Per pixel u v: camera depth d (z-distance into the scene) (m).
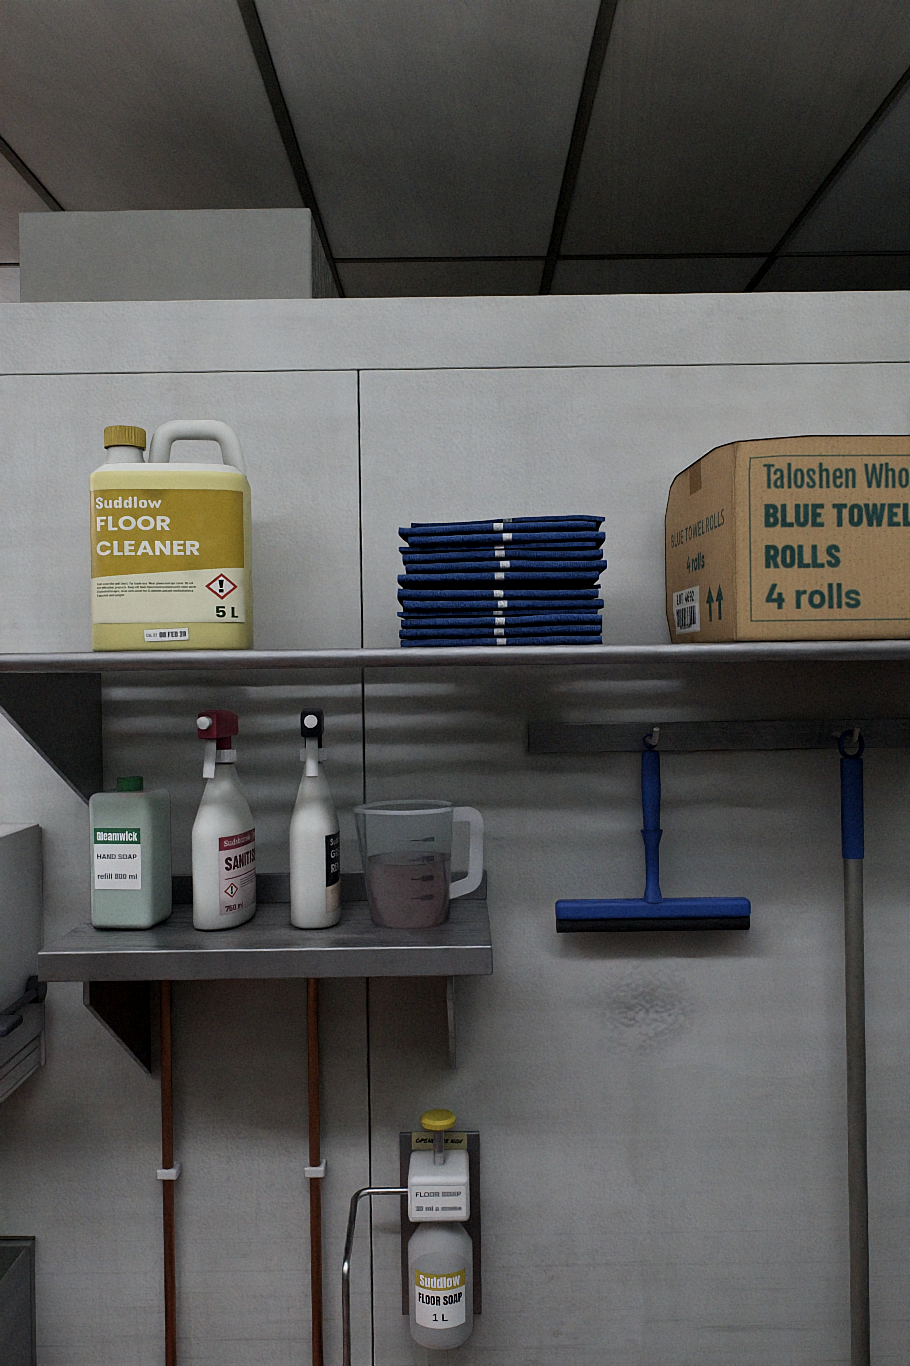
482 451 1.486
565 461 1.486
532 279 3.107
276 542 1.486
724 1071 1.491
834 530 1.153
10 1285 1.409
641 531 1.487
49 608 1.486
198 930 1.324
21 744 1.487
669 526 1.419
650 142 2.312
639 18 1.871
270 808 1.488
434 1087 1.491
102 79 2.037
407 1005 1.490
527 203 2.603
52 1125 1.490
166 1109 1.463
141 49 1.941
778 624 1.149
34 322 1.485
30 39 1.906
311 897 1.313
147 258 2.026
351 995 1.490
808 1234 1.493
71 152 2.318
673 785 1.489
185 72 2.017
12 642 1.486
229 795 1.344
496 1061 1.491
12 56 1.958
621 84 2.081
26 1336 1.458
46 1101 1.490
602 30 1.898
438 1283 1.394
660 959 1.490
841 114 2.205
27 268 2.026
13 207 2.584
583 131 2.252
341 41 1.926
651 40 1.937
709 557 1.235
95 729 1.458
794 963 1.491
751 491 1.147
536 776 1.488
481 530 1.237
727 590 1.171
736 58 1.998
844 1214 1.493
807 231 2.795
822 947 1.491
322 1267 1.492
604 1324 1.493
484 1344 1.493
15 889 1.392
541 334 1.486
